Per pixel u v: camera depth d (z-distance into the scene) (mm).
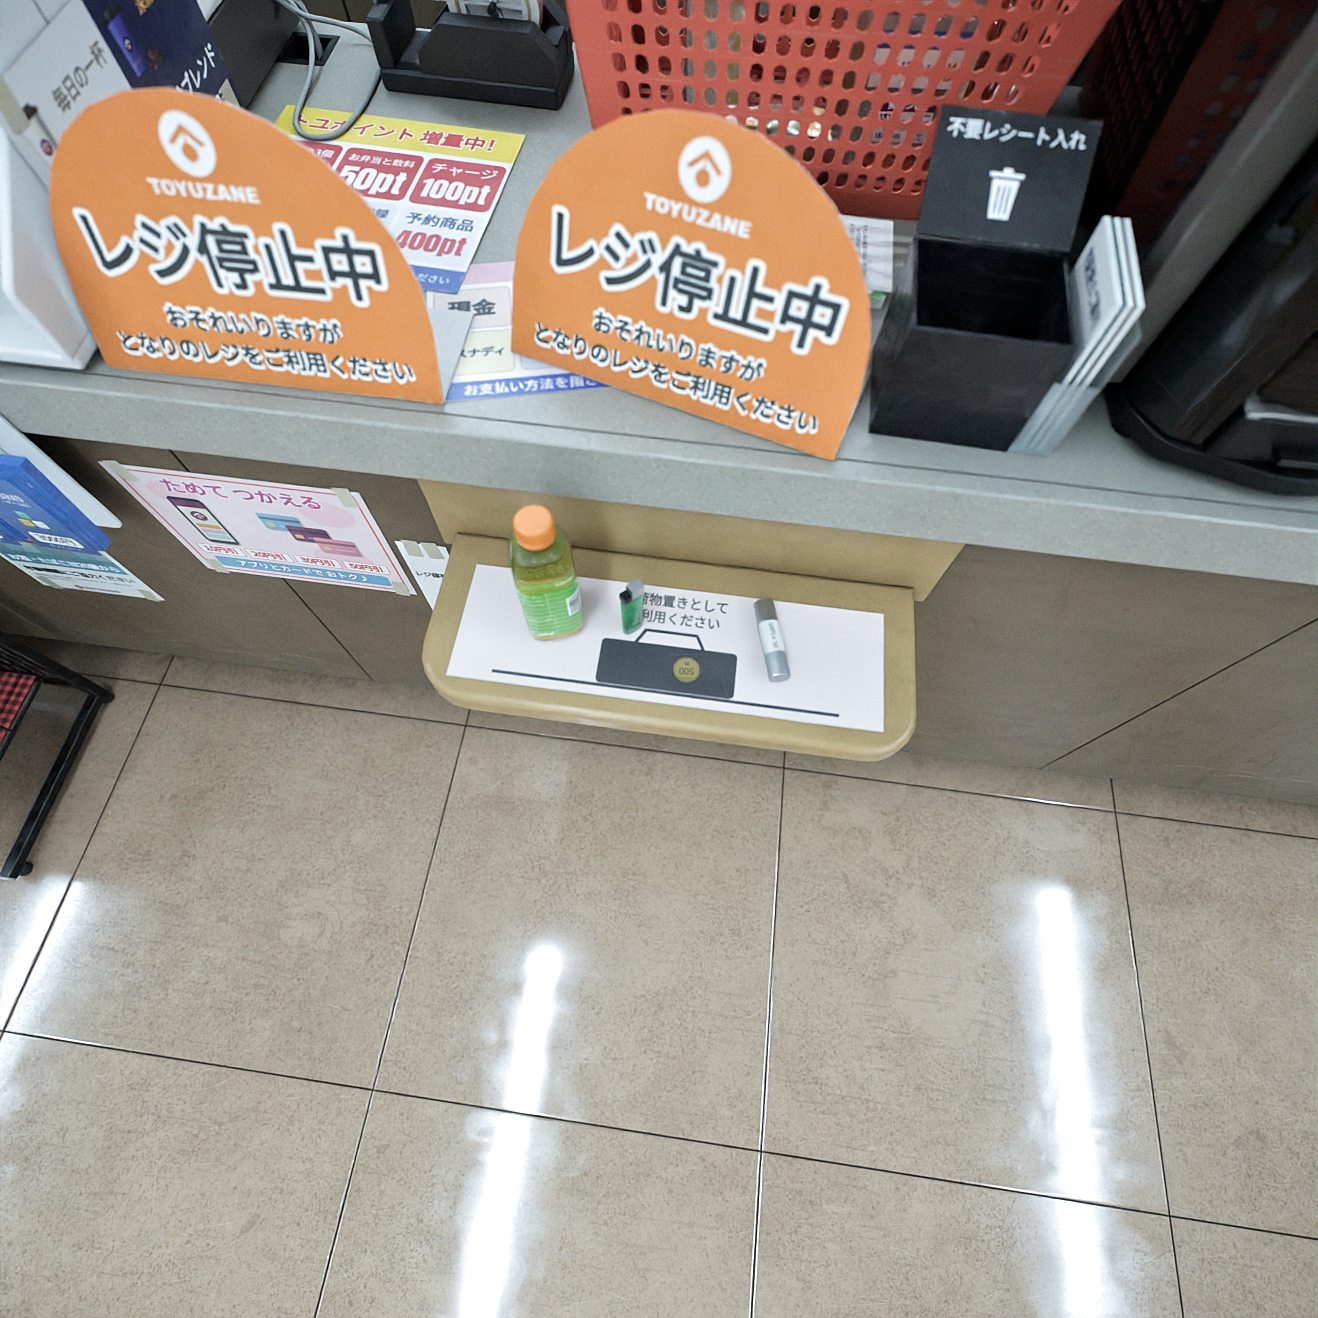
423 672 1187
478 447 605
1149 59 540
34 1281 989
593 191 514
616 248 533
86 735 1294
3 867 1180
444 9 761
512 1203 1032
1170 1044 1126
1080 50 555
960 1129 1076
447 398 606
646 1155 1058
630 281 546
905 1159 1059
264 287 548
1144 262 512
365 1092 1086
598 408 605
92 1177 1039
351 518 783
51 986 1141
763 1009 1140
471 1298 987
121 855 1226
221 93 716
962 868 1234
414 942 1175
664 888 1214
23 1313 975
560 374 618
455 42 735
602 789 1284
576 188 517
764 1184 1045
